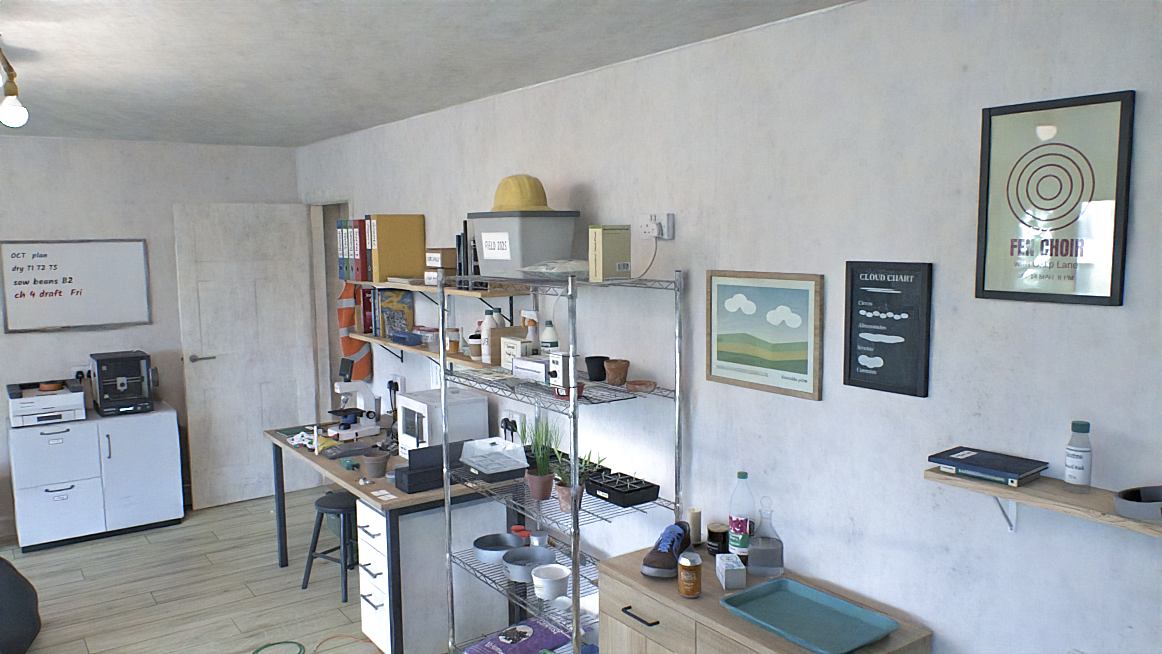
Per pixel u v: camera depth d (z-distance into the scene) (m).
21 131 4.969
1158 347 1.793
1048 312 1.969
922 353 2.213
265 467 5.998
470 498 3.646
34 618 3.712
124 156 5.511
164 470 5.360
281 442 4.419
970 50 2.070
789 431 2.619
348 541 4.644
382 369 5.142
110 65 3.074
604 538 3.440
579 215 3.215
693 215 2.887
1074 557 1.963
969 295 2.120
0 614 3.579
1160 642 1.832
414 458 3.557
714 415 2.878
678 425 2.962
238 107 4.128
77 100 3.858
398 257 4.455
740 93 2.676
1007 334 2.050
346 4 2.291
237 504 5.871
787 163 2.547
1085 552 1.943
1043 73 1.938
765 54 2.583
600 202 3.294
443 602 3.677
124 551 5.022
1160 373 1.794
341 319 5.154
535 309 3.644
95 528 5.169
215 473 5.800
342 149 5.393
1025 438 2.034
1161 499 1.771
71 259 5.384
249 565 4.787
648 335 3.124
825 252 2.460
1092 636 1.944
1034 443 2.018
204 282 5.664
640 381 3.034
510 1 2.280
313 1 2.257
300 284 6.038
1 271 5.178
